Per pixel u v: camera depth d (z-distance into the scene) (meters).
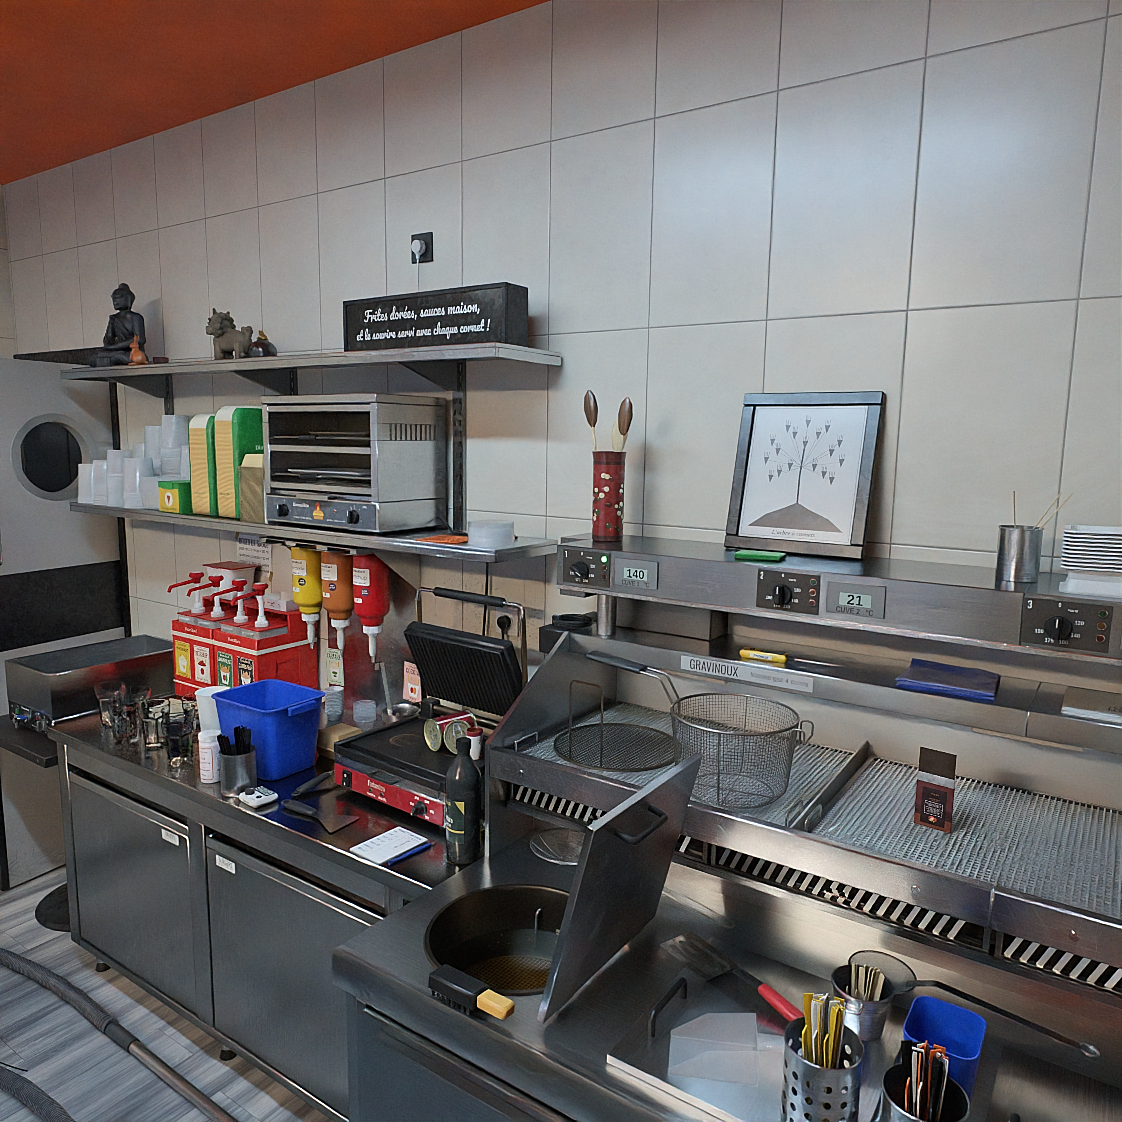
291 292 2.886
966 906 1.316
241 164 2.959
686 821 1.584
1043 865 1.435
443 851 1.967
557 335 2.296
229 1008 2.358
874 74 1.776
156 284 3.329
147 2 2.236
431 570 2.660
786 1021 1.344
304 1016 2.160
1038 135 1.624
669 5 2.013
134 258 3.395
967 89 1.683
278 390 2.871
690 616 2.017
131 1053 2.494
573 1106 1.244
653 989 1.440
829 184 1.852
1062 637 1.423
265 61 2.580
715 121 1.981
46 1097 2.285
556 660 2.033
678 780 1.472
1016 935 1.280
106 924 2.721
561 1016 1.369
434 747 2.247
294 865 2.107
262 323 2.991
